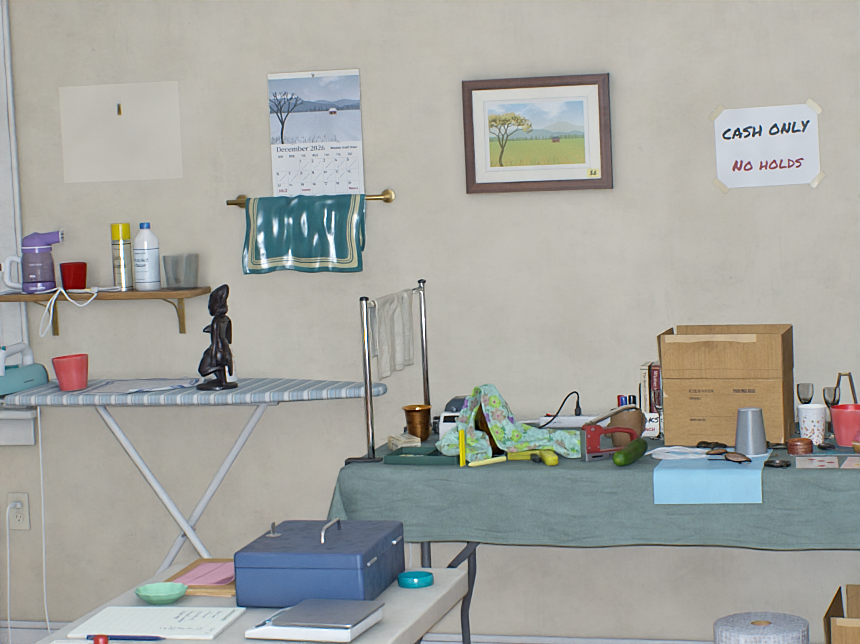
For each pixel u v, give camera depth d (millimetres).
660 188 5350
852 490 4508
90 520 5929
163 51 5705
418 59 5498
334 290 5638
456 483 4768
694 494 4605
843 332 5255
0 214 5878
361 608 3250
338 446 5685
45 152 5842
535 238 5460
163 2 5689
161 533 5869
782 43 5219
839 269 5241
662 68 5314
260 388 5429
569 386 5478
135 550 5899
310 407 5696
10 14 5826
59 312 5885
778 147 5249
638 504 4649
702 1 5266
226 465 5561
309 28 5576
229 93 5663
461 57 5464
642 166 5357
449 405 5175
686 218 5339
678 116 5316
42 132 5838
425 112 5509
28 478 5972
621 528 4670
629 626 5503
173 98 5712
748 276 5309
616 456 4672
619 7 5328
